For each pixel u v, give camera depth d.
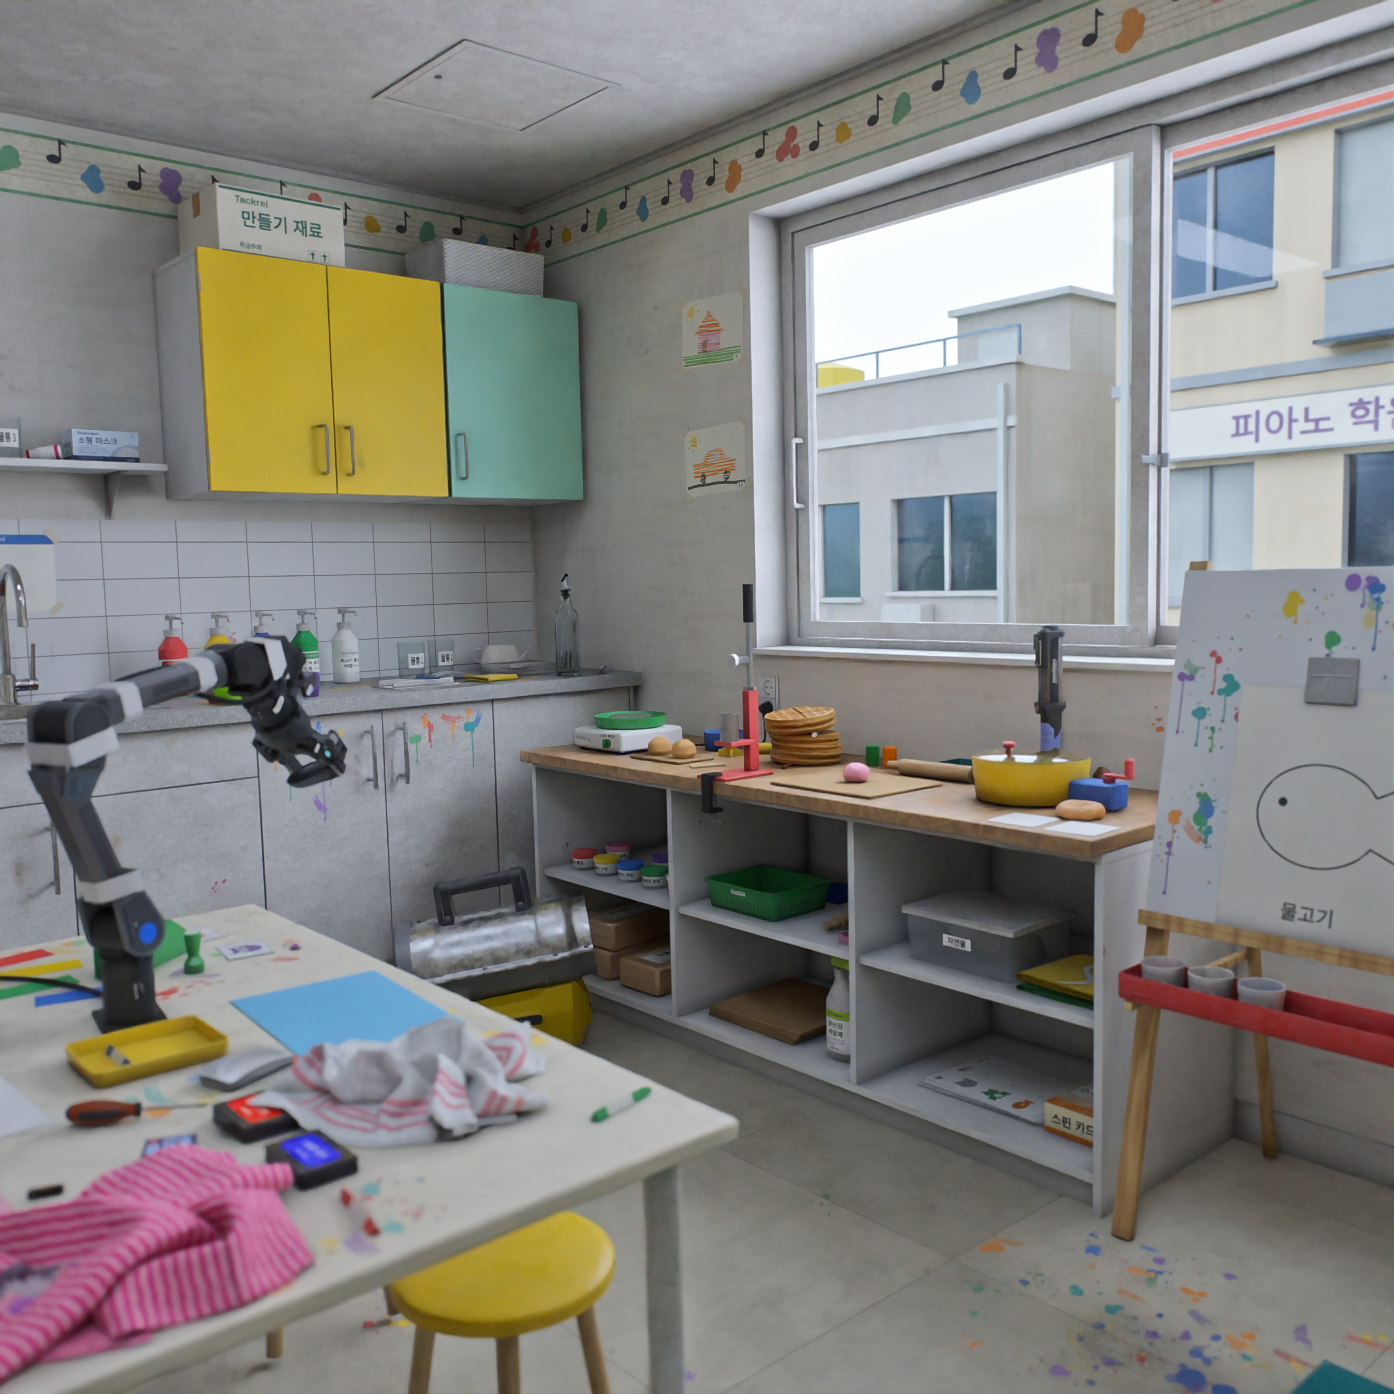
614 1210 2.396
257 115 3.377
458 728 3.609
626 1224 2.343
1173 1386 1.844
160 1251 1.042
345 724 3.385
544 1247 1.631
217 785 3.172
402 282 3.661
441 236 4.111
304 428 3.496
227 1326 1.004
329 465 3.512
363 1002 1.760
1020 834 2.338
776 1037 3.038
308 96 3.254
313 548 3.878
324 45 2.949
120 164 3.471
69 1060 1.549
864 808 2.621
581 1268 1.579
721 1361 1.928
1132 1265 2.166
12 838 2.876
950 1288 2.109
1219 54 2.496
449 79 3.157
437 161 3.779
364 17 2.808
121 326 3.496
